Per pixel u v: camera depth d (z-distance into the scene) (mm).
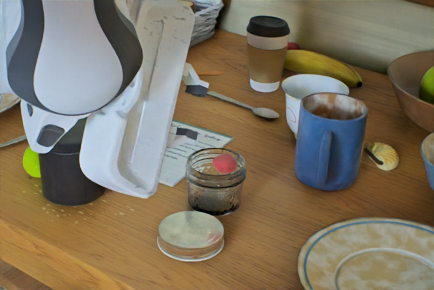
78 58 493
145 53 720
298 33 1296
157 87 730
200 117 1048
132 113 714
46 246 770
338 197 873
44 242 771
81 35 484
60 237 779
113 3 483
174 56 742
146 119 723
